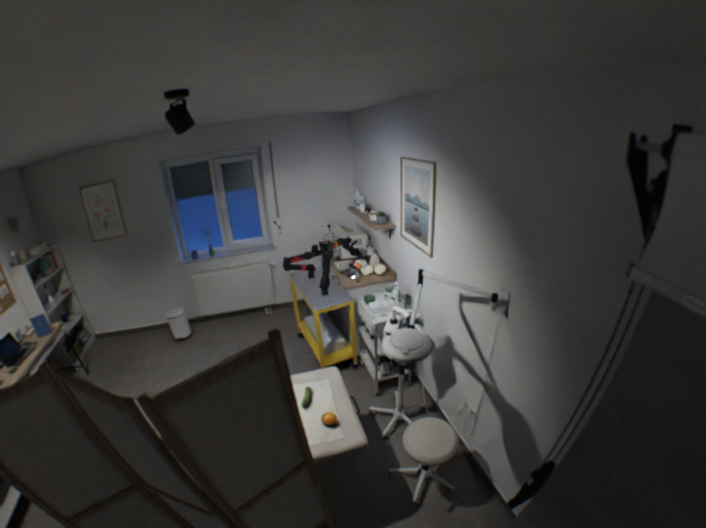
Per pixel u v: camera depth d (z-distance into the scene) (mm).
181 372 2877
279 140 3279
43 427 640
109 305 3262
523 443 1420
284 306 4117
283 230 3717
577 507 770
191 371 2903
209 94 1312
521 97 1119
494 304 1457
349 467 1981
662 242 440
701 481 382
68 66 457
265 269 3694
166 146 2871
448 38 712
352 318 2723
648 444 551
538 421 1307
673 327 509
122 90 832
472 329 1819
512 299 1435
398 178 2497
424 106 1881
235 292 3675
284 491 1103
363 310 2540
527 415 1387
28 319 2253
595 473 717
